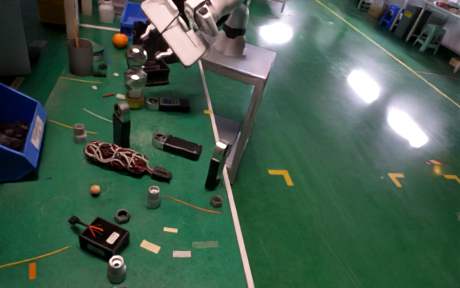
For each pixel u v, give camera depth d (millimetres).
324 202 1958
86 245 540
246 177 1979
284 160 2206
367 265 1646
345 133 2703
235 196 1829
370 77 3994
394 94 3716
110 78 1029
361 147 2581
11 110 726
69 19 1145
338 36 5257
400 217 2005
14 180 626
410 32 6057
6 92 696
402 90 3891
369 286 1546
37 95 870
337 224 1834
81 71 985
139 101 908
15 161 603
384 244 1791
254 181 1967
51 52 1081
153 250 581
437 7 5450
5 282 480
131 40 1305
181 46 803
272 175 2051
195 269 571
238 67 1477
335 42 4917
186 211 671
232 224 672
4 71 899
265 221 1731
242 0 834
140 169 698
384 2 7356
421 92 4000
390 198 2137
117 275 508
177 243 605
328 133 2638
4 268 495
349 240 1757
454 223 2078
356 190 2123
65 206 612
